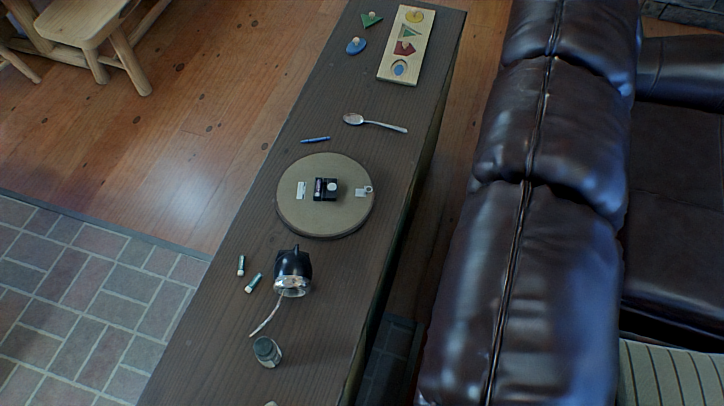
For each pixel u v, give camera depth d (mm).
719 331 1263
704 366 1199
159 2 2489
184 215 2057
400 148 1305
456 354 790
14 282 1900
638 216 1362
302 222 1160
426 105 1383
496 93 1131
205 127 2296
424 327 1822
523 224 888
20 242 1986
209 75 2466
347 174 1230
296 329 1056
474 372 766
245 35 2617
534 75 1085
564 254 859
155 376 1004
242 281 1110
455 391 766
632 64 1211
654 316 1313
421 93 1406
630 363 1223
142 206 2077
